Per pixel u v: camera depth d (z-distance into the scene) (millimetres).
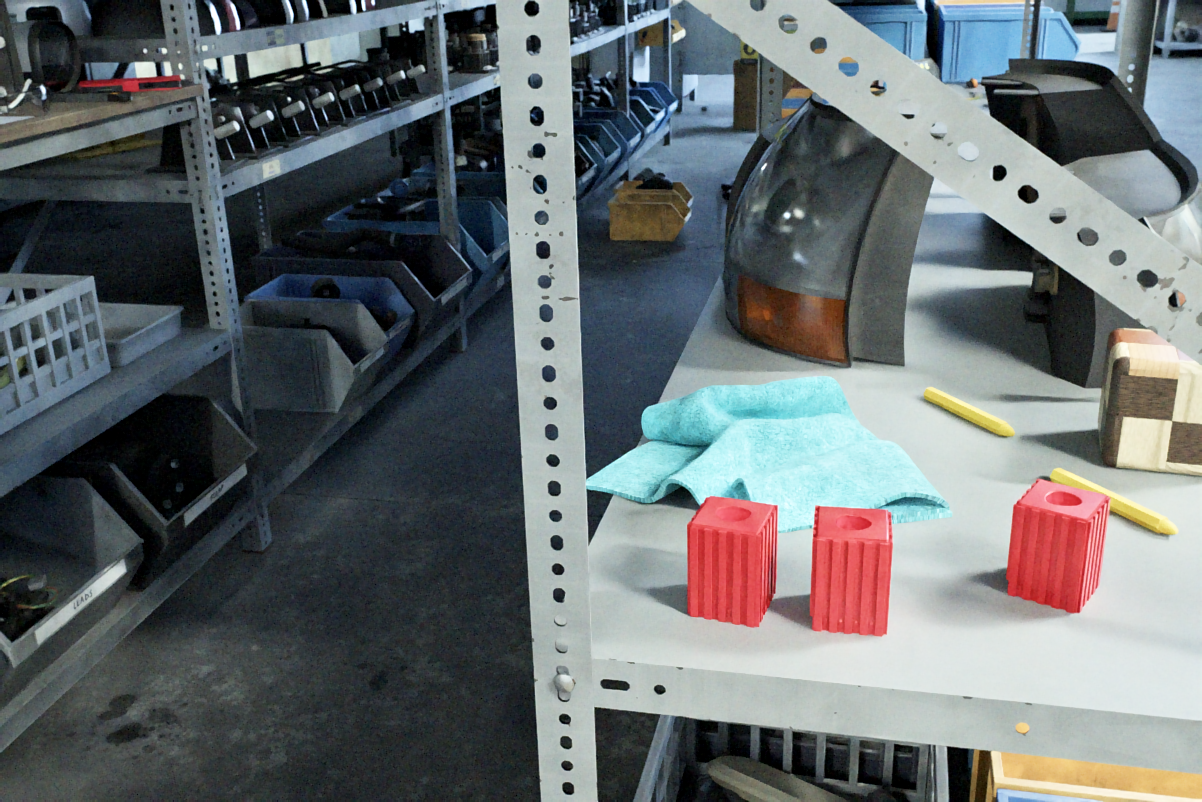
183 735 1822
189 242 4865
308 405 2725
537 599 780
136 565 1868
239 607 2169
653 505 998
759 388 1108
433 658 1996
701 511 827
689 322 3677
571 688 796
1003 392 1216
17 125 1603
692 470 979
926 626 814
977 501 988
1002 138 616
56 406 1851
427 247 3342
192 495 2256
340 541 2396
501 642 2036
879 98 622
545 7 645
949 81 3578
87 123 1777
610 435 2864
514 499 2552
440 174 3295
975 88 3462
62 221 5305
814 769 1474
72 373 1879
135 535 1868
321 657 2009
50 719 1870
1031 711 734
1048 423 1137
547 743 820
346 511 2522
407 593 2198
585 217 5091
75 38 1986
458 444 2840
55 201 2620
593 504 2519
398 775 1719
